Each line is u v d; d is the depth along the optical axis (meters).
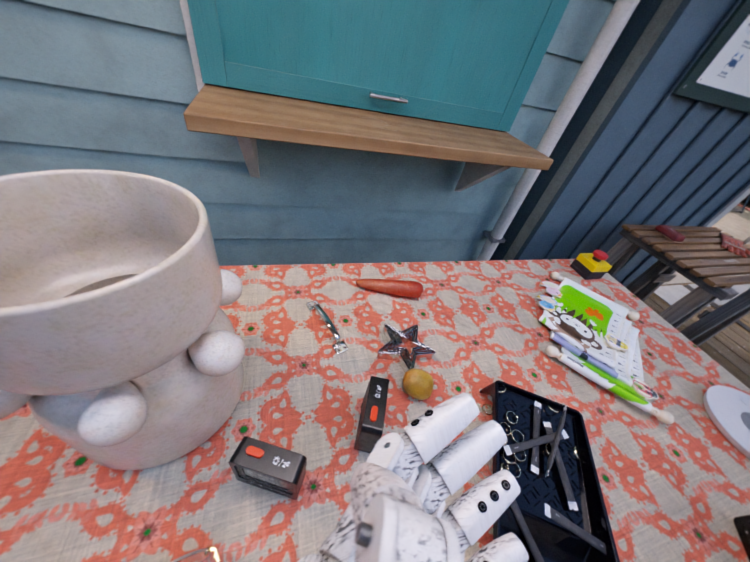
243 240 1.151
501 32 0.847
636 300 0.864
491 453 0.117
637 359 0.663
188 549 0.317
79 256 0.324
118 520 0.323
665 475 0.483
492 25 0.829
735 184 1.777
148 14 0.676
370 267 0.735
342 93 0.843
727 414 0.585
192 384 0.317
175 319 0.246
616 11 0.877
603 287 0.883
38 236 0.290
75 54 0.693
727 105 1.292
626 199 1.607
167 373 0.300
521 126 1.122
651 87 1.168
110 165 0.863
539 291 0.802
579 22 0.928
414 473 0.105
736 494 0.484
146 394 0.291
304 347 0.527
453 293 0.723
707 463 0.515
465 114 0.980
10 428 0.364
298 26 0.723
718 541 0.426
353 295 0.650
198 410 0.335
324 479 0.386
